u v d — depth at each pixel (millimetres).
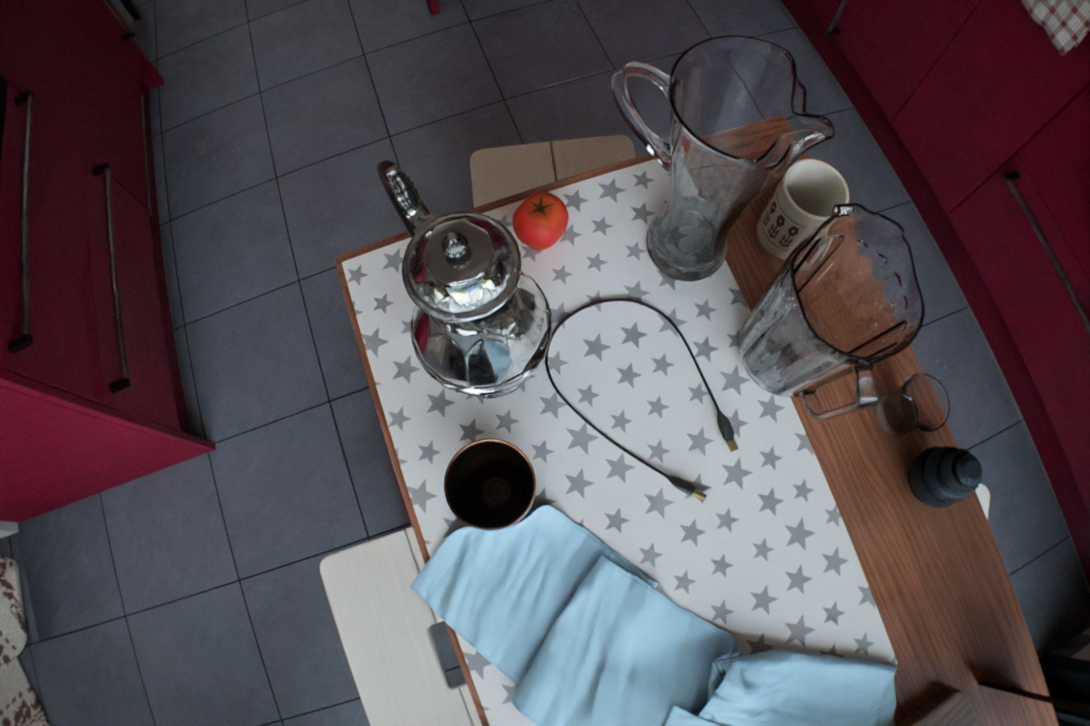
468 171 1604
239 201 1590
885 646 584
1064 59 916
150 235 1387
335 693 1262
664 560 613
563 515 622
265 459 1403
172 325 1487
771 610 597
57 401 884
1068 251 1073
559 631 580
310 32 1754
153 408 1177
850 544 614
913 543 613
